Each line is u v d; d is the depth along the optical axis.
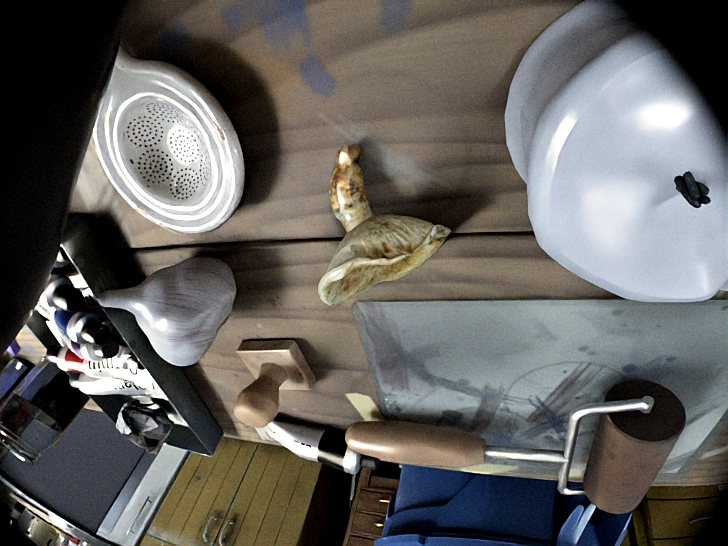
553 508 0.685
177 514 1.691
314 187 0.165
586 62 0.062
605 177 0.070
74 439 0.858
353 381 0.264
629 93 0.057
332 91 0.134
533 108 0.086
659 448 0.161
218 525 1.624
